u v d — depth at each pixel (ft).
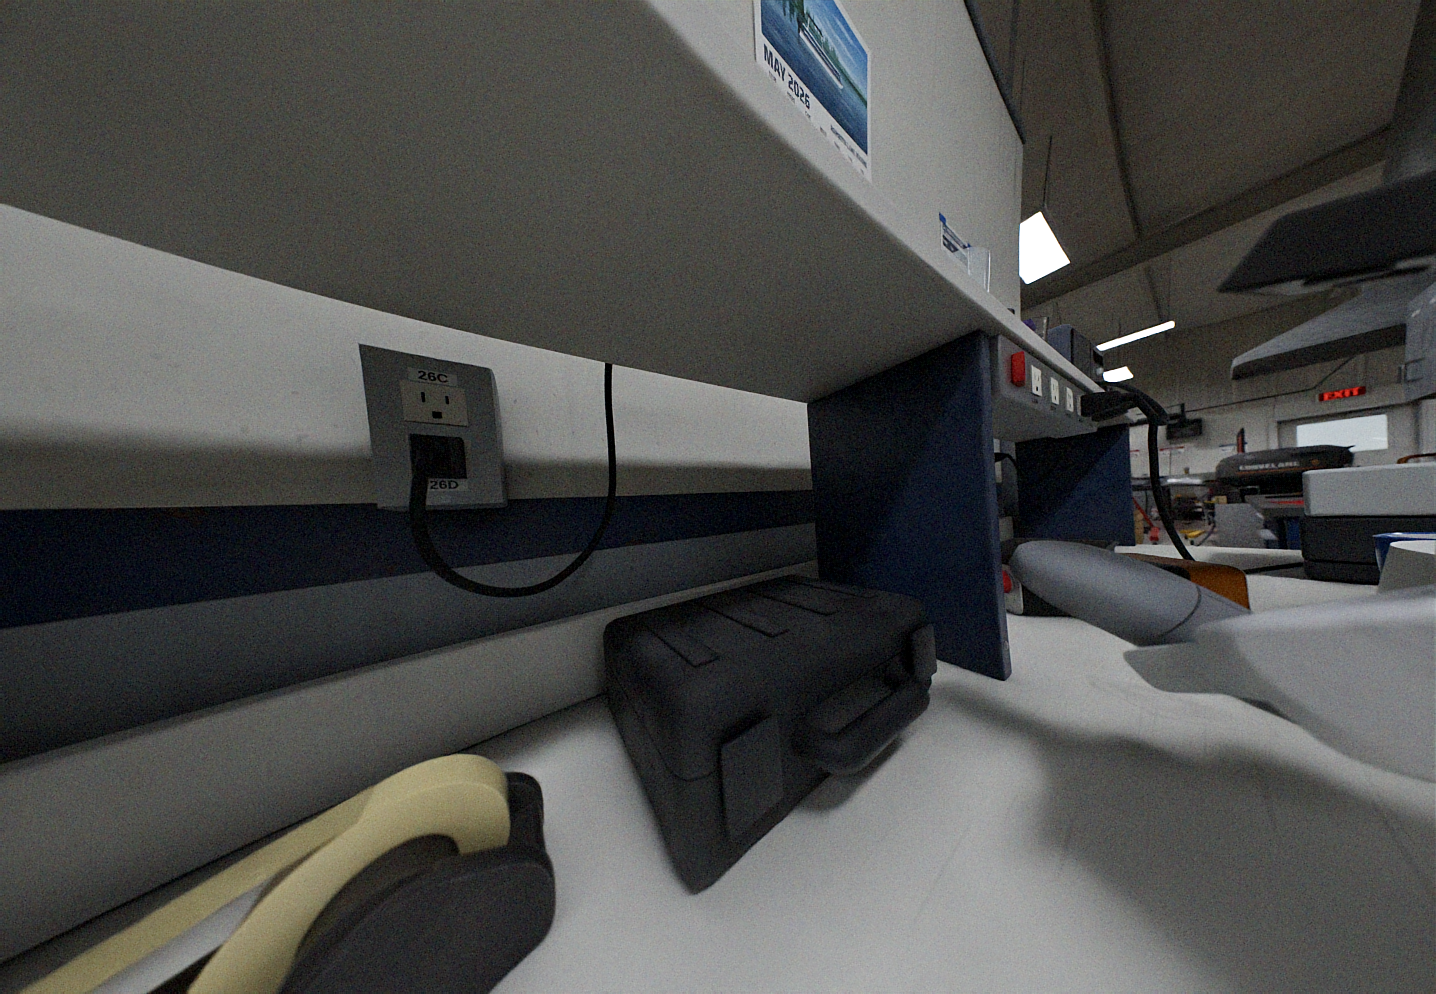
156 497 0.659
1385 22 10.045
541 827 0.508
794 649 0.608
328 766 0.673
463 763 0.459
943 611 1.015
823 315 0.770
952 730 0.733
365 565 0.785
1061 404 1.339
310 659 0.740
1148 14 8.896
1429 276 8.100
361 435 0.791
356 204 0.464
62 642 0.620
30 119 0.416
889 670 0.722
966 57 3.078
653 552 1.207
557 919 0.452
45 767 0.552
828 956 0.399
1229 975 0.406
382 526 0.803
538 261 0.556
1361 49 10.451
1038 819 0.543
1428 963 0.440
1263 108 11.275
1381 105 12.038
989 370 0.931
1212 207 13.991
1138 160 12.288
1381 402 21.767
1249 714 0.786
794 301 0.709
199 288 0.697
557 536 1.020
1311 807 0.590
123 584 0.642
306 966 0.335
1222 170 13.024
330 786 0.674
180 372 0.678
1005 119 3.731
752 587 1.097
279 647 0.719
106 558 0.637
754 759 0.468
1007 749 0.678
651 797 0.551
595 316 0.708
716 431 1.397
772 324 0.789
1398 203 0.414
